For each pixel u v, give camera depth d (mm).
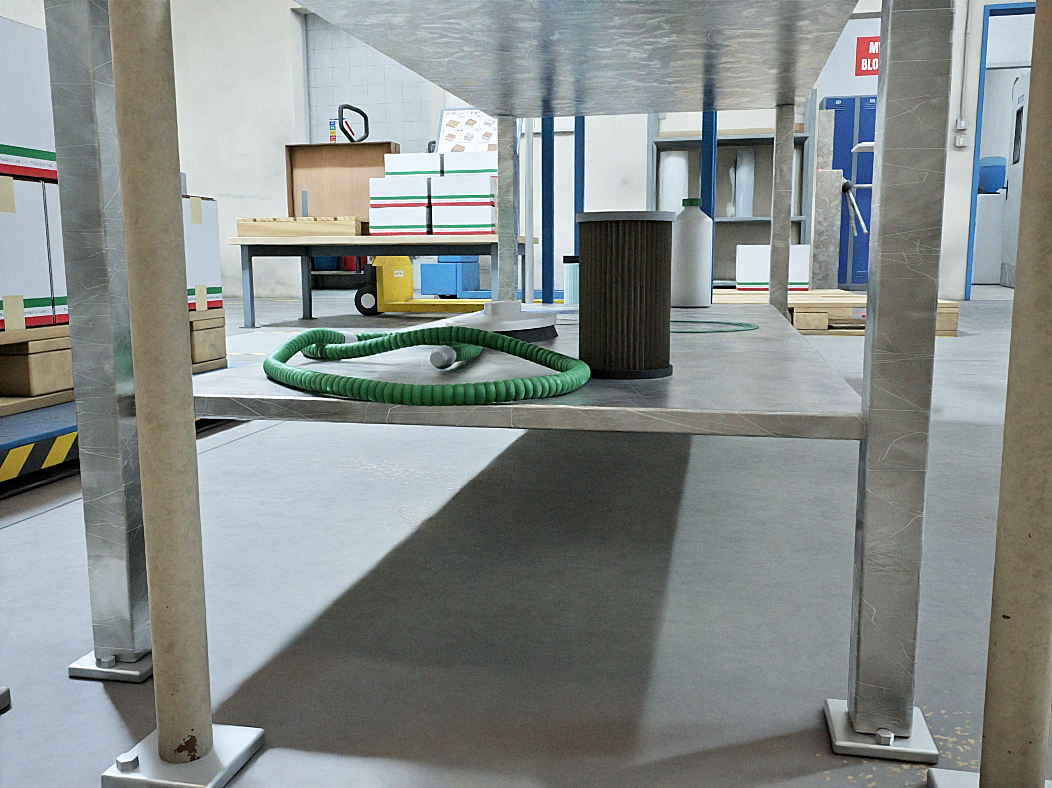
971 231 6957
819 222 7411
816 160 7125
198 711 640
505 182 2177
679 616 923
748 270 5409
